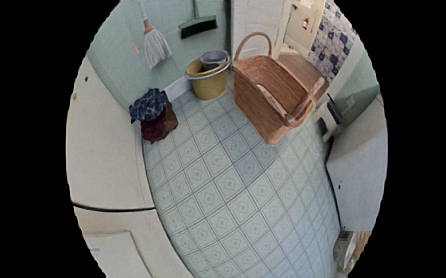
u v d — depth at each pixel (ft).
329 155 1.714
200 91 2.137
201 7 0.890
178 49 1.523
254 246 1.376
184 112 2.336
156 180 1.797
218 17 1.280
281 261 1.154
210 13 1.113
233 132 2.122
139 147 1.818
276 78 2.004
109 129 0.784
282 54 3.771
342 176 1.072
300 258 1.063
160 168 1.886
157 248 0.881
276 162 1.897
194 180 1.818
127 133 1.400
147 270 0.365
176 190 1.748
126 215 0.675
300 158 1.902
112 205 0.480
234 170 1.873
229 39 1.982
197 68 2.118
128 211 0.831
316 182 1.681
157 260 0.693
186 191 1.748
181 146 2.043
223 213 1.623
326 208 1.395
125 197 0.823
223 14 1.241
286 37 4.494
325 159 1.848
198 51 1.878
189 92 2.573
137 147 1.726
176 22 0.941
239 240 1.439
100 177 0.401
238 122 2.199
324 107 1.670
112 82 0.719
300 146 1.996
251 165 1.895
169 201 1.668
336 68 2.083
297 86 1.588
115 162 0.833
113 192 0.594
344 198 0.954
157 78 1.716
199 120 2.238
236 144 2.036
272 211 1.592
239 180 1.812
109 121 0.792
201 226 1.536
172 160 1.945
